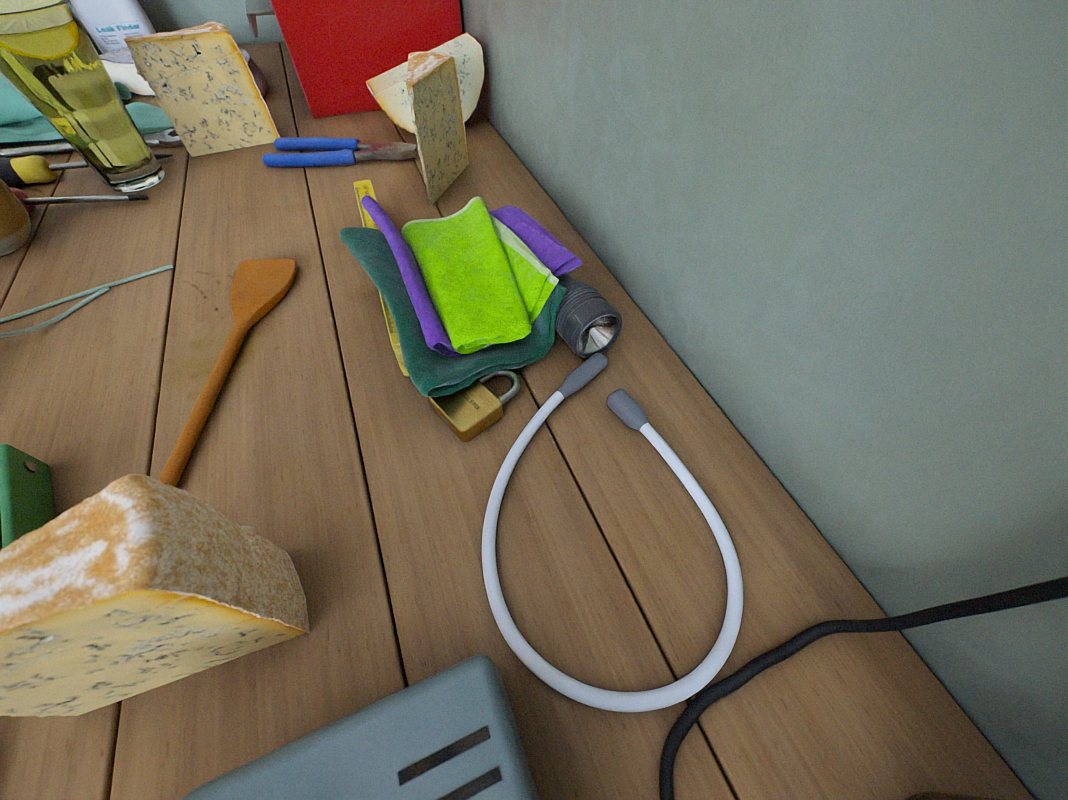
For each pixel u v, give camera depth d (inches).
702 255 11.08
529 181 19.44
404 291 11.99
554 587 9.17
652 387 12.53
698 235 11.00
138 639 6.11
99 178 18.36
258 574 7.40
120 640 5.95
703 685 8.00
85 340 12.88
